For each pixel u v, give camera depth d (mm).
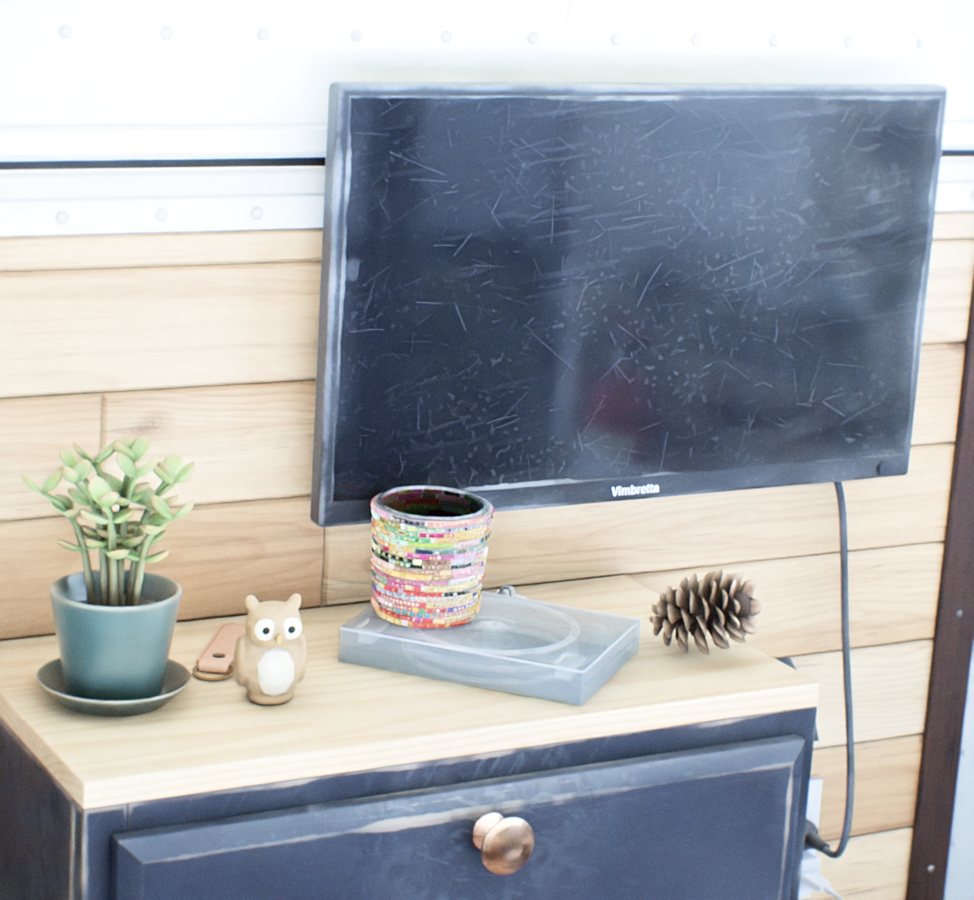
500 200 1835
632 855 1750
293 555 1906
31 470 1787
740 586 1857
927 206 2026
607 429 1930
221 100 1787
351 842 1635
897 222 2015
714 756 1770
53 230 1751
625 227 1893
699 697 1774
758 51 1996
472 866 1686
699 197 1918
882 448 2065
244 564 1888
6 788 1703
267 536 1891
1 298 1745
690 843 1772
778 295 1976
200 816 1600
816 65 2026
